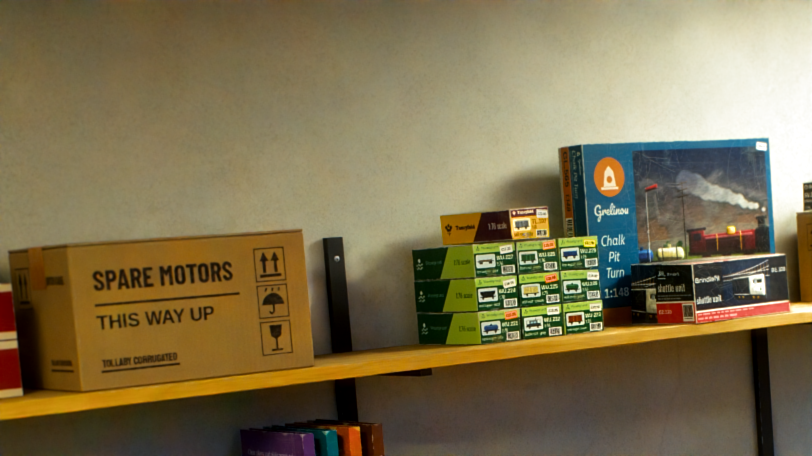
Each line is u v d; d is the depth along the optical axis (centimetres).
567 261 248.6
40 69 221.6
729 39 288.8
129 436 231.1
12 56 219.4
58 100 223.2
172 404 234.4
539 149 267.4
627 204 264.5
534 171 267.1
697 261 260.2
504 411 266.1
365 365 222.4
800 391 302.4
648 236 267.3
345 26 246.7
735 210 277.4
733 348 292.8
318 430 226.5
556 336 247.7
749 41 291.4
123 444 230.6
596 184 260.9
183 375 209.9
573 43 270.1
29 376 217.5
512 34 263.4
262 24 239.2
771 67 294.6
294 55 242.3
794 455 302.4
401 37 252.1
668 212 269.3
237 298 213.2
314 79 244.3
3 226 219.9
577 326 250.2
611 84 274.9
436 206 257.1
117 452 230.2
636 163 265.1
